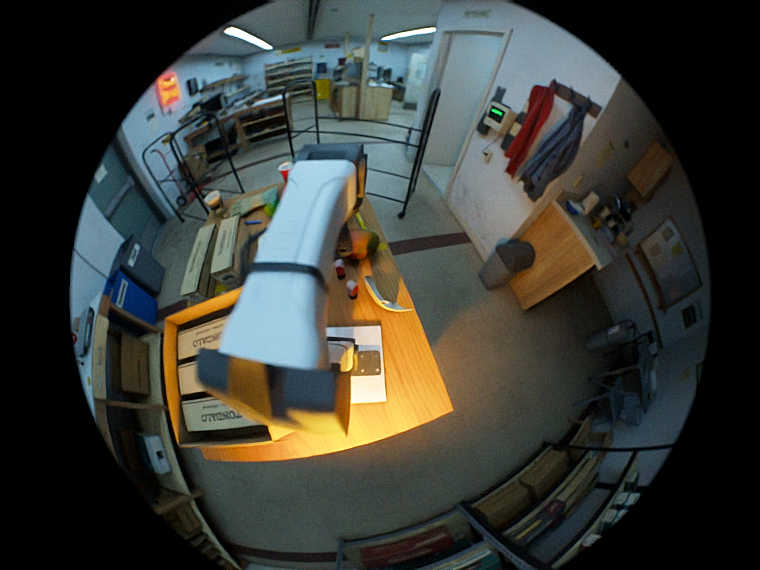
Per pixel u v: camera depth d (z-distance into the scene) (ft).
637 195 3.133
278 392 0.421
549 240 3.879
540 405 4.107
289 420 0.406
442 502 2.852
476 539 1.930
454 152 7.859
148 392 2.044
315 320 0.356
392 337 1.879
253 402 0.320
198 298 1.519
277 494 2.462
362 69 7.010
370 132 9.714
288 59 8.550
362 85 8.199
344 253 1.217
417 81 11.319
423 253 5.712
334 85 8.578
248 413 0.333
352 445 1.398
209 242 1.680
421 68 11.792
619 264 5.282
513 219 4.352
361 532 2.282
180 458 1.975
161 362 3.022
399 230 5.989
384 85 9.048
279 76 10.483
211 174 6.849
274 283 0.335
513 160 3.508
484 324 4.985
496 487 2.845
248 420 1.045
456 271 5.599
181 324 1.264
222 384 0.243
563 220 3.299
